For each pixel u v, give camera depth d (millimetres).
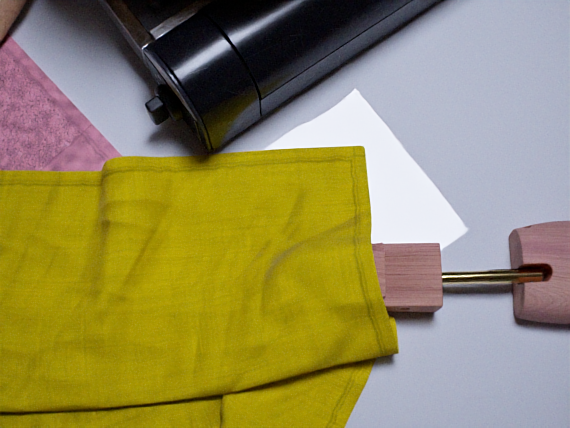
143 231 580
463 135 617
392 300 555
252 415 558
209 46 546
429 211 602
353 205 599
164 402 567
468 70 630
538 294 553
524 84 627
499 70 630
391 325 565
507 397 567
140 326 572
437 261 560
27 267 588
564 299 554
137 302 574
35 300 576
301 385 569
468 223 599
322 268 546
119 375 562
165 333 574
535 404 566
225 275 586
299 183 607
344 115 621
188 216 601
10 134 616
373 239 597
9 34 642
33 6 648
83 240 593
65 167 608
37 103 622
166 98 572
